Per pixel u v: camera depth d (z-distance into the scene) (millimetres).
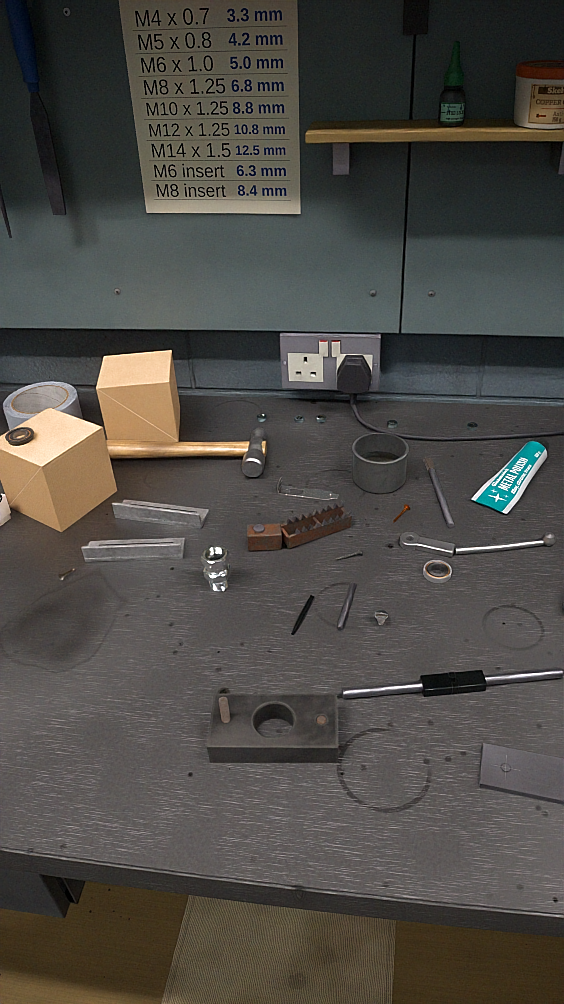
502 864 539
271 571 812
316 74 831
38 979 1082
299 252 965
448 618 743
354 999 1043
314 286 992
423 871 538
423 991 1048
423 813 575
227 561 771
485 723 640
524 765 598
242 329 1046
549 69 731
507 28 776
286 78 836
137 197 949
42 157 904
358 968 1077
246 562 826
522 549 822
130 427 1013
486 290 961
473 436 1002
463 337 1043
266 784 603
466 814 572
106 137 907
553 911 509
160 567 826
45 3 821
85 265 1018
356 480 926
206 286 1013
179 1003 1048
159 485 955
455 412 1069
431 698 664
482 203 894
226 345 1105
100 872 562
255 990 1059
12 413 1038
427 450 992
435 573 787
